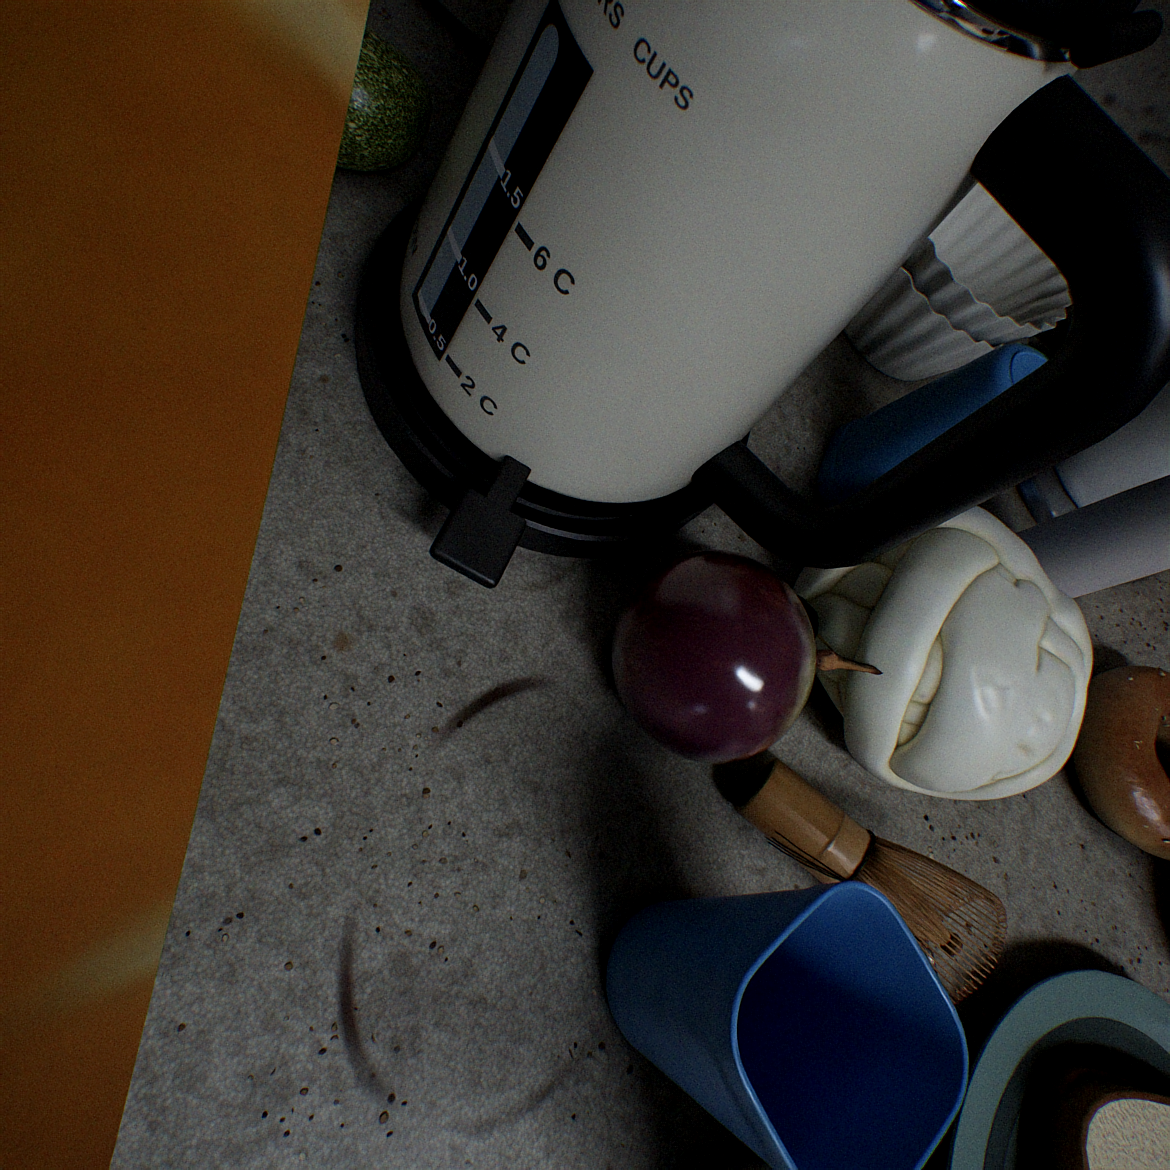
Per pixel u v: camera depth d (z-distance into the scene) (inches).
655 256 7.29
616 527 11.81
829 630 11.79
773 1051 9.33
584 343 8.43
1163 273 5.99
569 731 11.21
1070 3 5.34
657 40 6.01
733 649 9.28
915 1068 7.92
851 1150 7.48
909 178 6.45
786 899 7.99
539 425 9.74
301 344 11.50
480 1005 9.55
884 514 8.98
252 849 9.11
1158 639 17.79
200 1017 8.39
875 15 5.31
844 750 13.10
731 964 7.27
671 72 6.06
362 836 9.64
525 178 7.57
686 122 6.27
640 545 12.24
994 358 12.09
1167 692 15.16
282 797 9.42
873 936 8.18
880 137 6.03
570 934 10.27
